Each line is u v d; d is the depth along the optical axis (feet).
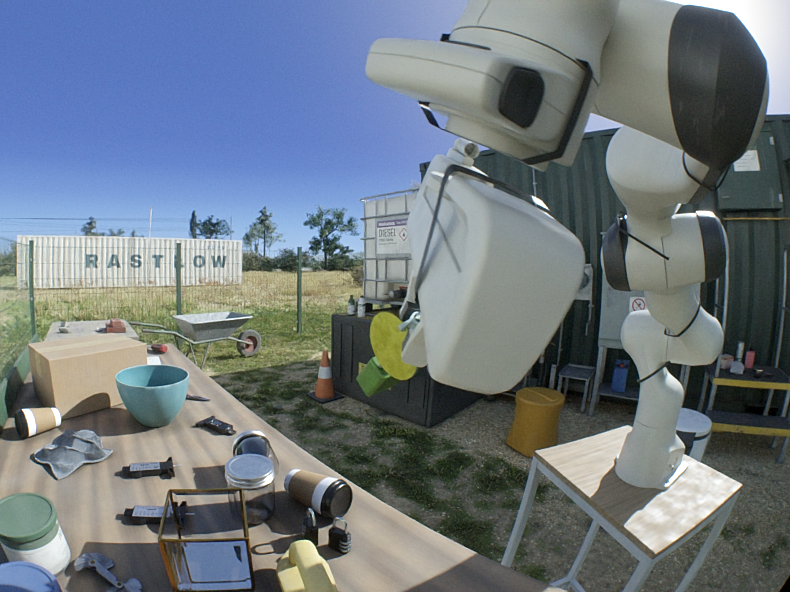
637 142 0.842
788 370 3.006
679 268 1.006
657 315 1.471
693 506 1.021
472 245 0.375
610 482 1.653
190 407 2.836
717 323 1.245
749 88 0.208
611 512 1.356
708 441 3.804
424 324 0.533
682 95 0.329
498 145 0.483
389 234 10.125
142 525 1.280
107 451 1.861
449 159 0.741
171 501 1.200
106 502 1.389
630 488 1.501
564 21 0.345
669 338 1.514
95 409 2.481
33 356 2.416
